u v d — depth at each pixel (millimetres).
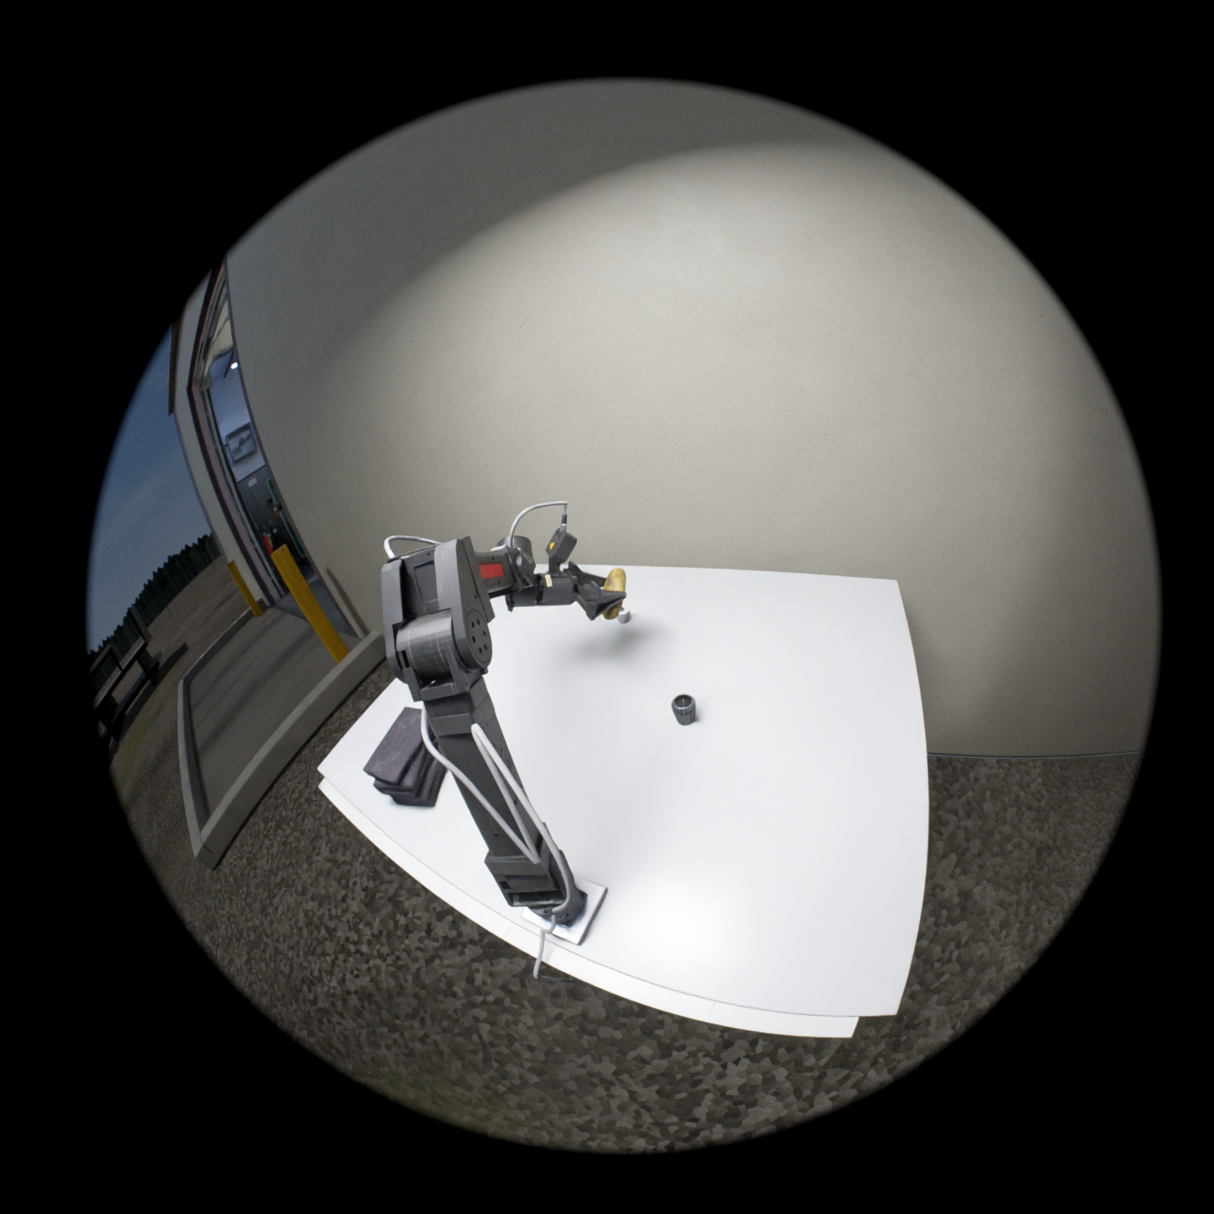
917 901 299
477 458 1195
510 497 1246
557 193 548
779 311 613
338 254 759
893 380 595
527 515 1265
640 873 448
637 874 447
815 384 685
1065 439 398
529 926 403
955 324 432
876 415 662
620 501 1091
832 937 310
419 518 1521
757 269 567
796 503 880
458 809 577
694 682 709
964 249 288
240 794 1437
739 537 1007
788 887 383
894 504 761
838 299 538
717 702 659
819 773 501
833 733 547
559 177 509
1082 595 544
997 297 318
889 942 272
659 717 662
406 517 1557
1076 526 481
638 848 479
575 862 476
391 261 770
